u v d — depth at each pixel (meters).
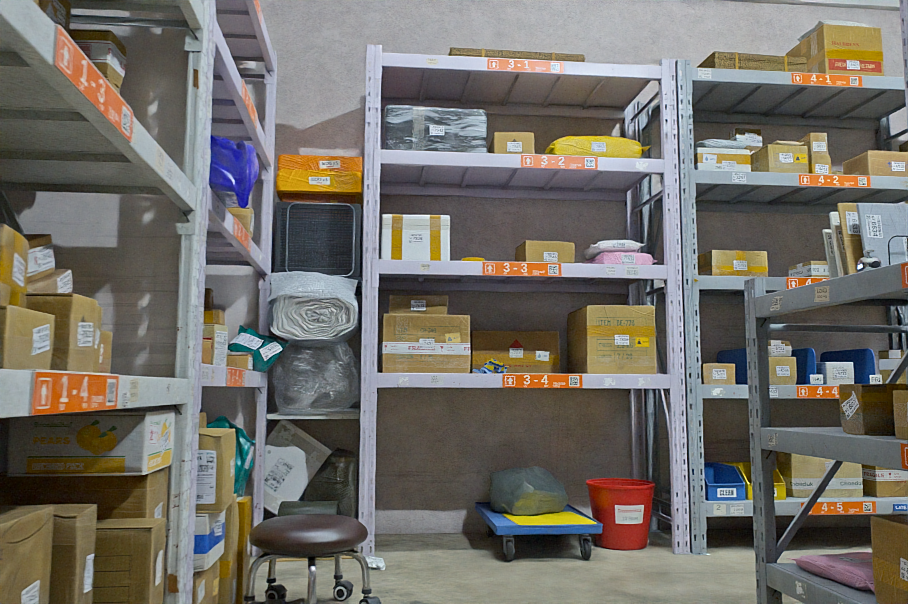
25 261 1.245
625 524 3.150
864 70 3.513
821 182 3.327
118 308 1.852
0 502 1.570
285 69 3.688
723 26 3.948
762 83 3.356
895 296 2.082
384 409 3.557
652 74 3.302
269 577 2.359
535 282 3.662
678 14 3.929
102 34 1.775
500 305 3.667
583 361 3.283
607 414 3.662
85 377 1.131
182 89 1.926
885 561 1.615
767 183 3.301
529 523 2.995
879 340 3.844
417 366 3.127
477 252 3.685
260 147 2.940
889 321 3.824
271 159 3.179
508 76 3.428
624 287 3.688
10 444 1.506
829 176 3.334
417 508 3.523
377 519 3.499
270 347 2.957
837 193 3.593
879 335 3.847
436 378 3.063
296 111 3.671
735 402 3.732
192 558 1.863
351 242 3.300
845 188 3.353
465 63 3.222
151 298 1.862
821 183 3.326
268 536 2.142
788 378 3.288
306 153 3.653
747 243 3.830
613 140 3.316
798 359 3.398
